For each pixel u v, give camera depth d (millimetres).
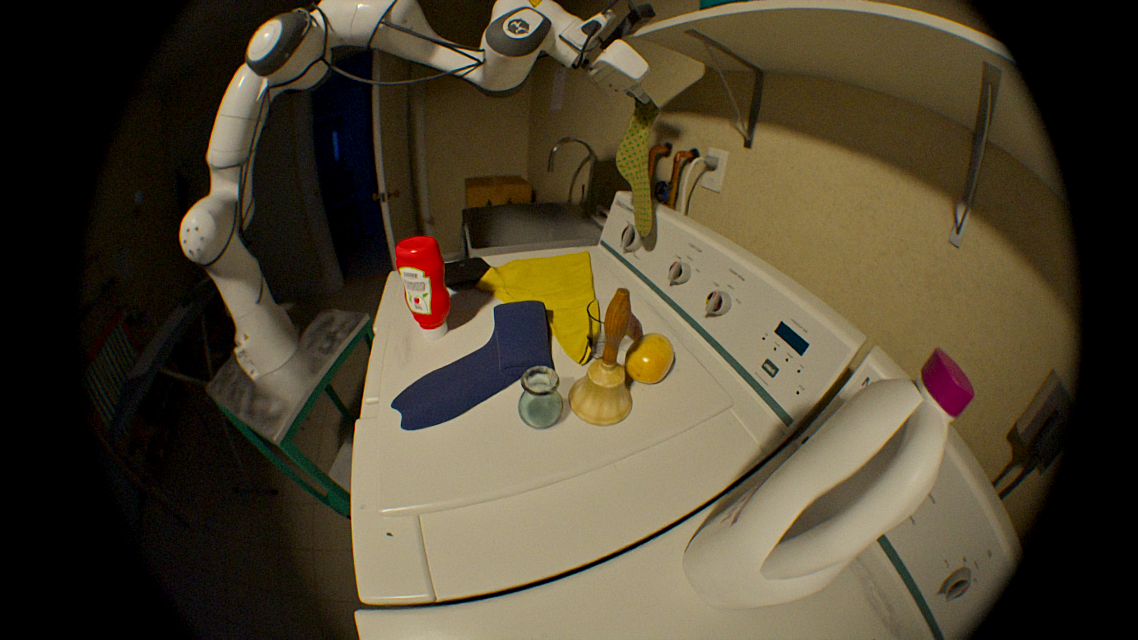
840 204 368
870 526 61
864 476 92
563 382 377
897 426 84
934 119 124
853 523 69
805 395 321
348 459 737
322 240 1809
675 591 186
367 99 3998
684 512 258
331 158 5376
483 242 1409
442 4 1135
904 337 284
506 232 1431
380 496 215
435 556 195
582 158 1321
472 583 181
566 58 353
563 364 404
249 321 320
